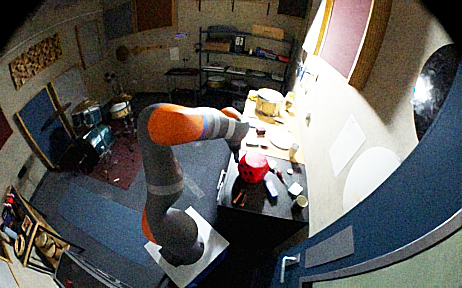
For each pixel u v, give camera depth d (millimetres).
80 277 845
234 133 682
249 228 1197
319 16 776
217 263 1445
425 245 113
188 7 1804
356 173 569
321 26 783
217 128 602
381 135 436
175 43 2472
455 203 63
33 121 1206
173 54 2685
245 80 2904
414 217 161
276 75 2434
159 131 394
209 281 1439
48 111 1497
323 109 1032
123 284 1136
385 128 410
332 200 766
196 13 1916
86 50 1803
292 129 1515
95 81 2588
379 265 215
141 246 1562
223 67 2491
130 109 2247
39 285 442
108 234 1568
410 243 152
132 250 1516
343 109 746
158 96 3548
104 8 1448
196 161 2350
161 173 479
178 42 2453
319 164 1016
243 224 1153
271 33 1810
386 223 239
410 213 174
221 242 970
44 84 1234
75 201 1730
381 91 408
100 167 2141
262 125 1499
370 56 394
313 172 1096
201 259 896
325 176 902
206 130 532
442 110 84
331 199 779
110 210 1756
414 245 140
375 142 474
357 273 275
